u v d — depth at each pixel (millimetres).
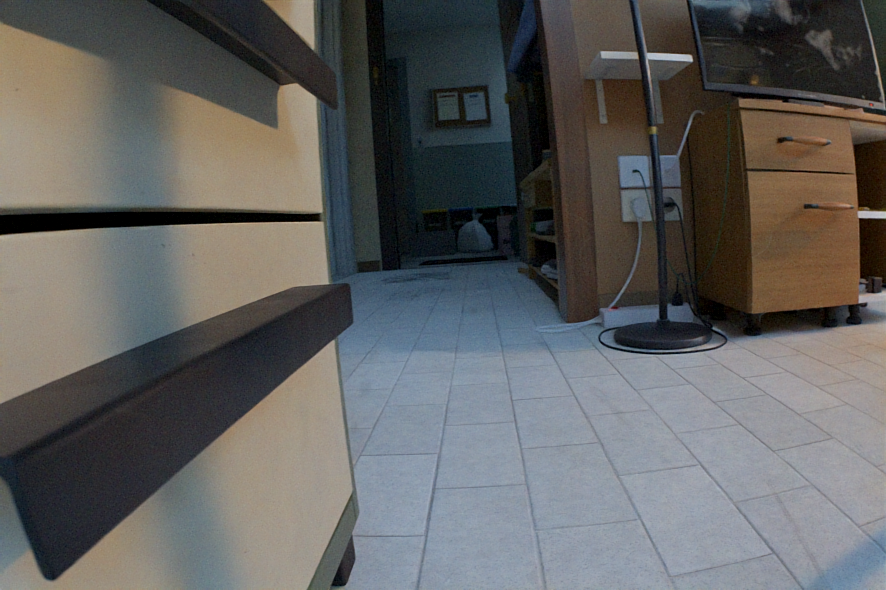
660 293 1171
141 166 166
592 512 501
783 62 1113
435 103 5679
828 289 1037
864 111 3532
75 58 123
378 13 3556
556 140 1384
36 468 72
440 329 1529
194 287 203
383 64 3635
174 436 121
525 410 823
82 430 87
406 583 414
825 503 416
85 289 135
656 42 1332
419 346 1332
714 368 921
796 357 911
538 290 2195
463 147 5737
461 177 5782
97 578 119
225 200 235
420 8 4946
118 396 104
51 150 118
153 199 174
